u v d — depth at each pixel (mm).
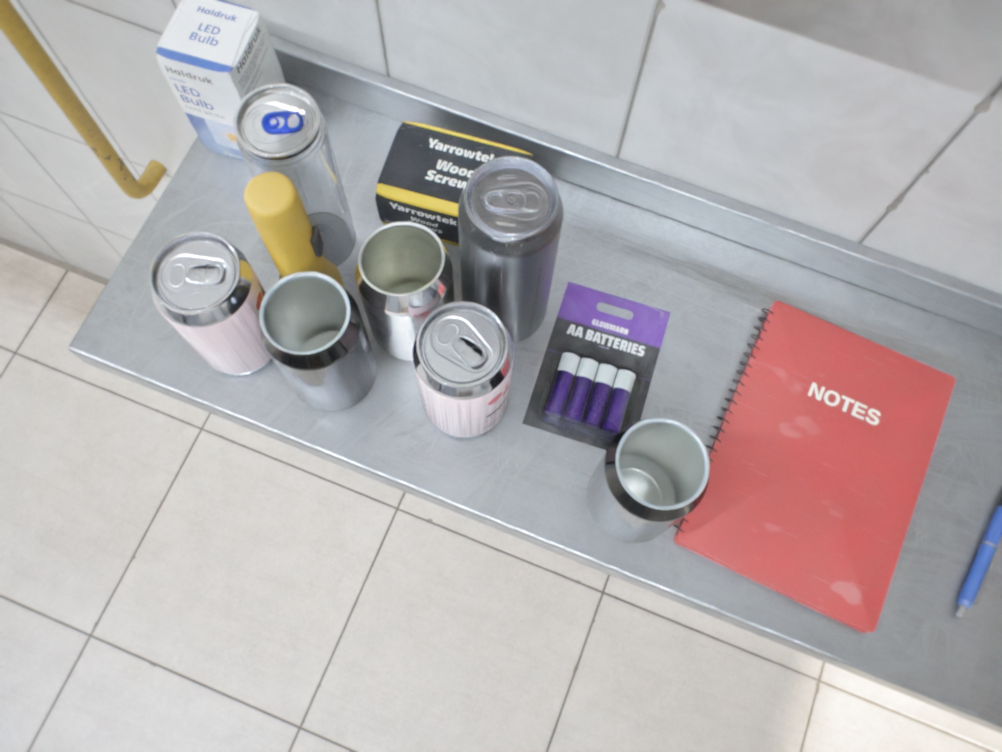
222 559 1499
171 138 958
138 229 1301
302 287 572
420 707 1429
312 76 708
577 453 631
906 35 470
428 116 696
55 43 859
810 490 614
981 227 586
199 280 547
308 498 1538
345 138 713
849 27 480
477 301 591
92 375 1601
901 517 610
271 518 1524
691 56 545
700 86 566
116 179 970
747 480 615
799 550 600
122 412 1580
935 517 622
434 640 1464
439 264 615
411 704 1430
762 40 512
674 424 518
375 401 639
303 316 611
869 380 643
